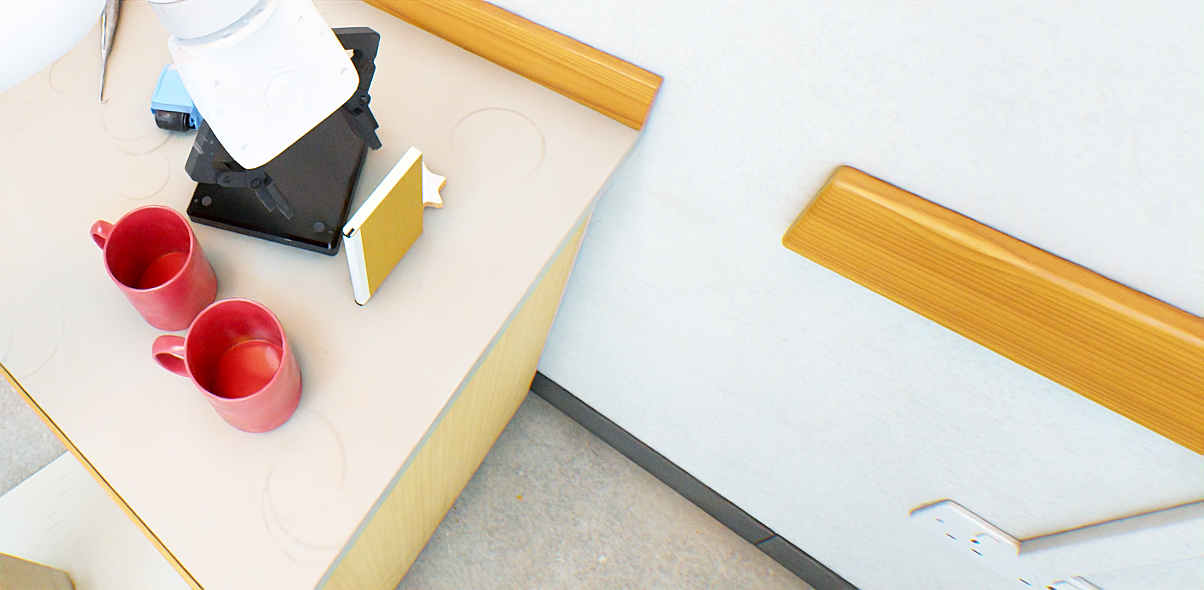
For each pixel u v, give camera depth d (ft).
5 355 2.484
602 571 4.175
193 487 2.130
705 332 3.029
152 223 2.373
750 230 2.448
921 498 2.820
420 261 2.336
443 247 2.344
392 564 3.592
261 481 2.098
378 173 2.534
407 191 2.087
